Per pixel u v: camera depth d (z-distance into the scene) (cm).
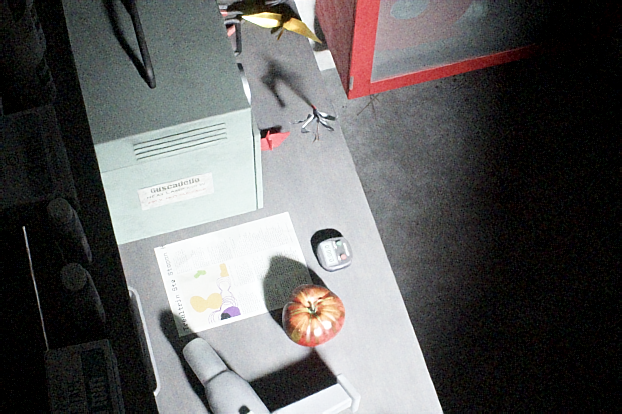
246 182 176.0
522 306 271.5
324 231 184.4
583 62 306.5
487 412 258.6
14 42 112.0
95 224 117.6
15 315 112.5
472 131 294.9
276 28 203.8
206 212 181.2
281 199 187.1
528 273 275.7
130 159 159.2
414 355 174.5
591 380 262.8
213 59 160.4
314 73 199.3
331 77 302.1
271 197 187.2
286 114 195.0
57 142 117.0
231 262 181.3
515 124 296.3
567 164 290.8
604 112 298.8
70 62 127.4
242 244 182.9
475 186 287.1
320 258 180.4
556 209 284.4
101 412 101.8
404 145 292.4
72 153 121.6
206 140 160.0
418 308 270.6
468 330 268.2
